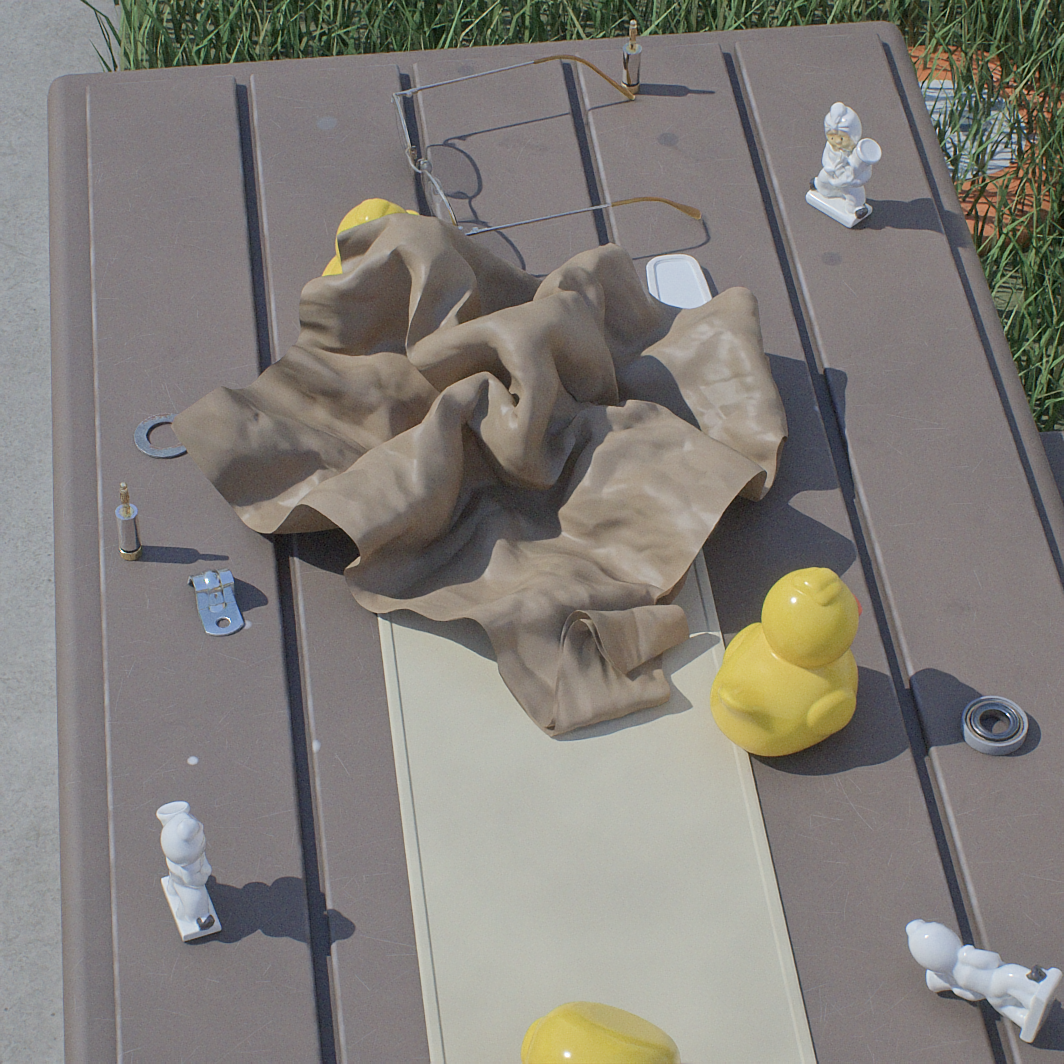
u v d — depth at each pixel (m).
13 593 2.235
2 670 2.183
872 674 1.445
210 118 1.733
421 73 1.764
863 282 1.641
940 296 1.634
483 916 1.341
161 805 1.384
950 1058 1.293
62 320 1.626
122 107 1.739
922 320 1.620
